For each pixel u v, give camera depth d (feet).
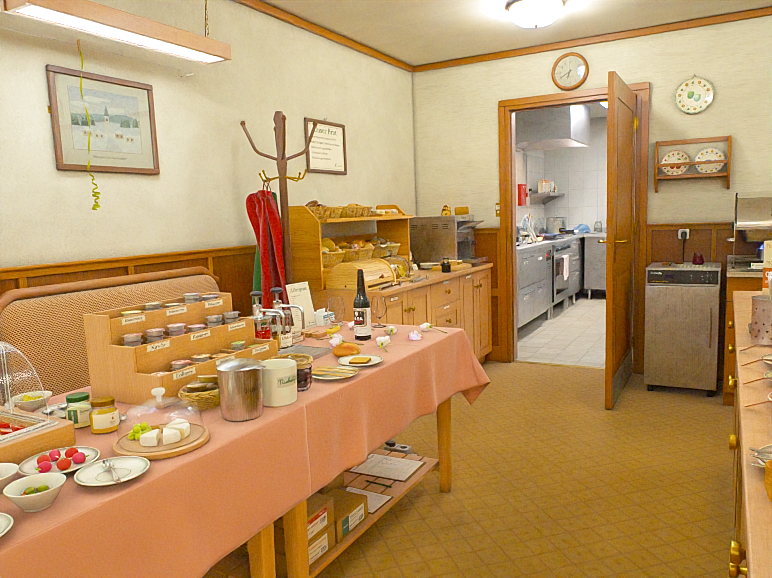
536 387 14.385
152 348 5.945
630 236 14.454
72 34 8.310
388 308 11.623
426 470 8.898
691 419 11.875
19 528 3.529
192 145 10.224
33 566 3.431
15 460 4.426
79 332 7.875
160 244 9.707
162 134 9.677
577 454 10.409
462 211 16.314
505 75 15.904
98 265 8.678
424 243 15.975
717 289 12.717
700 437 10.951
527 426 11.836
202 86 10.379
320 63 13.330
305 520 5.972
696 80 13.790
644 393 13.616
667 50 14.048
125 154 9.074
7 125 7.598
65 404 5.764
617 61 14.583
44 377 7.437
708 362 12.980
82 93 8.443
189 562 4.402
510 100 15.810
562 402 13.208
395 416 7.195
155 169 9.505
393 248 14.424
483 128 16.372
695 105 13.897
